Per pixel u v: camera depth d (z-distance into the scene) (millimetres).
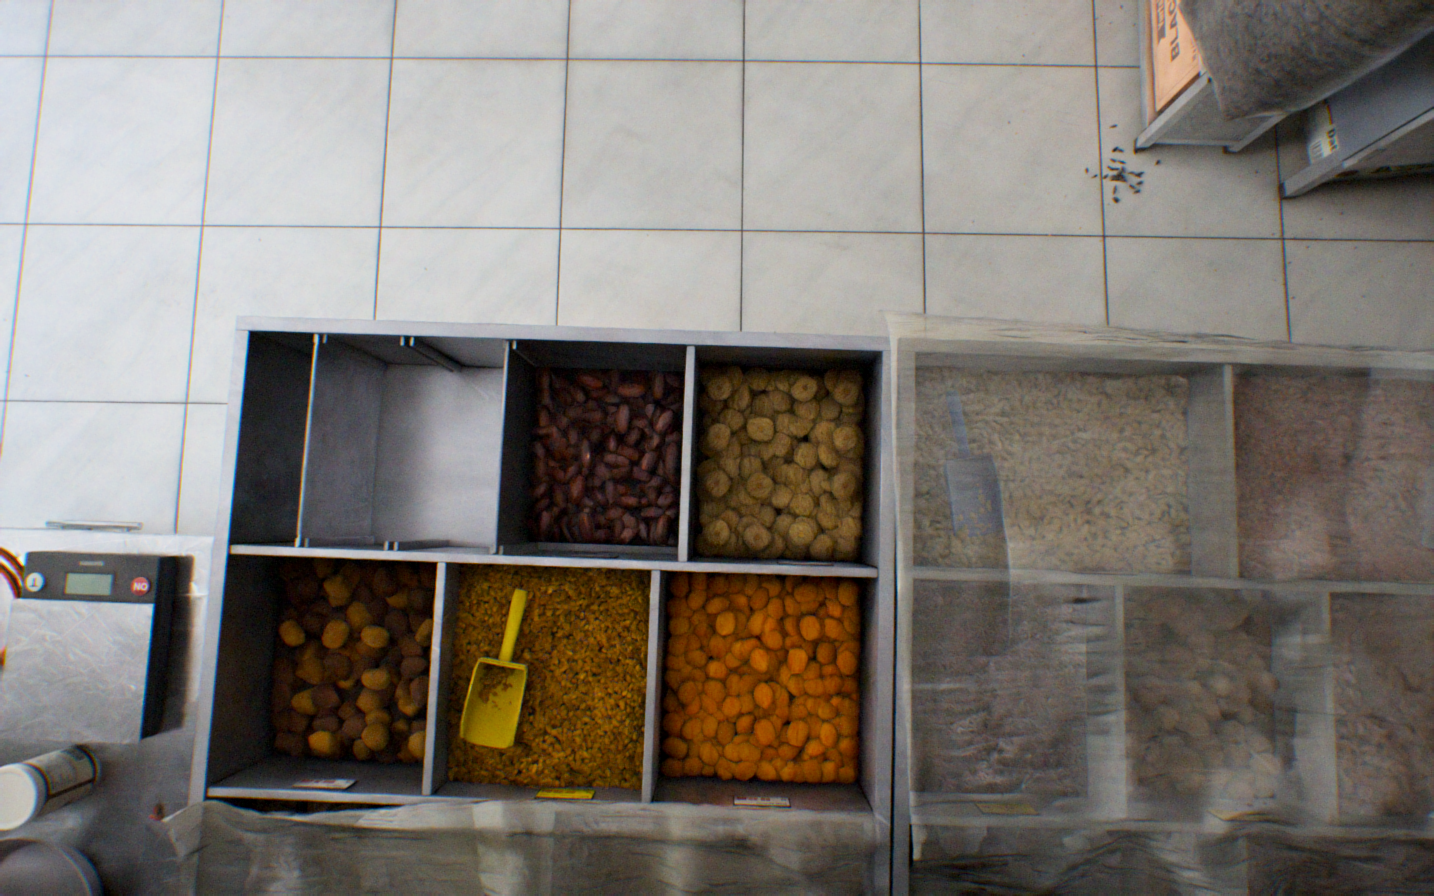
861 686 1182
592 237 2047
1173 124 1929
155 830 1079
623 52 2102
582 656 1145
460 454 1312
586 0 2119
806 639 1159
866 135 2076
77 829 1079
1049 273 2034
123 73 2101
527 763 1108
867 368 1227
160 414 2000
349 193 2062
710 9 2115
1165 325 2019
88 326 2026
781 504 1192
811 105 2085
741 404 1208
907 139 2074
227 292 2034
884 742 1051
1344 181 2059
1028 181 2061
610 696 1127
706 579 1179
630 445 1208
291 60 2103
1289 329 2017
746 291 2031
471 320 2025
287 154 2074
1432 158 1802
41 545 1122
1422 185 2058
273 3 2121
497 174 2067
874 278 2034
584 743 1110
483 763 1110
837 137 2075
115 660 1060
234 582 1099
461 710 1112
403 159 2072
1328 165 1882
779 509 1212
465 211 2056
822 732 1153
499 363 1298
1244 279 2031
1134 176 2062
